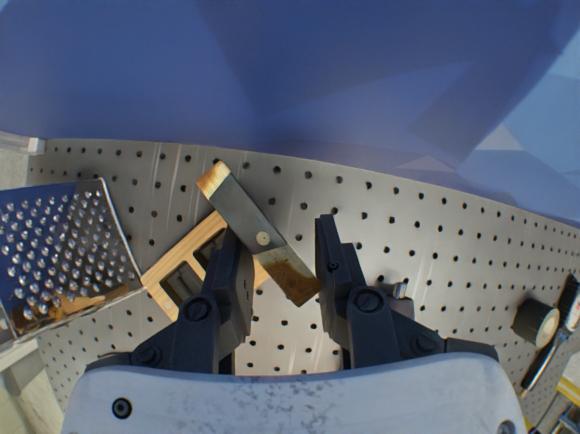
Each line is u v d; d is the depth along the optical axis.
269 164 0.219
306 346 0.229
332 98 0.085
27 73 0.053
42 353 0.228
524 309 0.222
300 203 0.221
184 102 0.105
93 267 0.166
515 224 0.226
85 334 0.226
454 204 0.223
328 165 0.219
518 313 0.229
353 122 0.106
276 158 0.218
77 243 0.158
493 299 0.231
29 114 0.107
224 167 0.092
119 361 0.063
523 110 0.051
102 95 0.092
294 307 0.226
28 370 0.883
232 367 0.080
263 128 0.139
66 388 0.231
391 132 0.108
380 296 0.076
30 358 0.944
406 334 0.069
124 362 0.063
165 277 0.196
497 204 0.224
